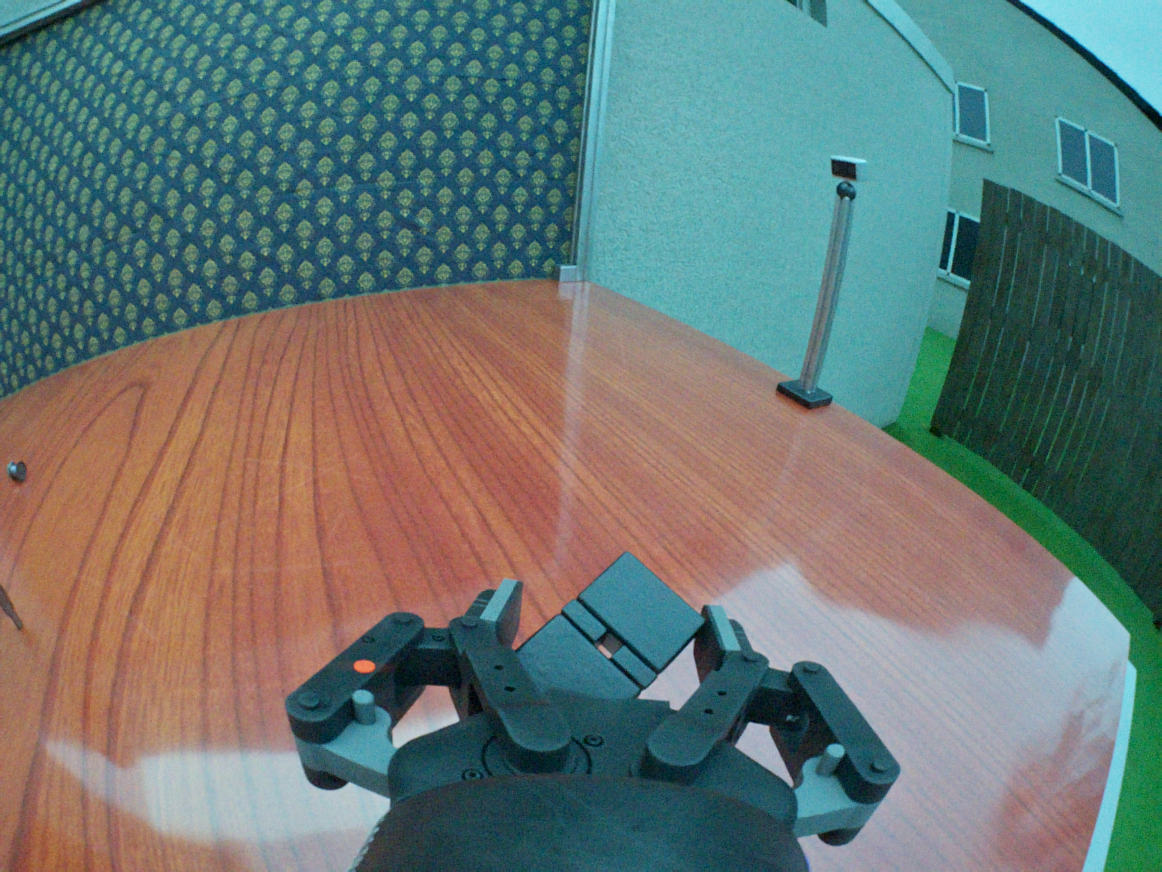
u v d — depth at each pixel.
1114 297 1.127
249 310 0.794
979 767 0.157
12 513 0.220
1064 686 0.179
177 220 0.617
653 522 0.372
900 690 0.228
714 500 0.402
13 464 0.262
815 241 1.572
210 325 0.750
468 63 0.754
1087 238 1.203
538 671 0.147
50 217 0.380
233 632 0.232
